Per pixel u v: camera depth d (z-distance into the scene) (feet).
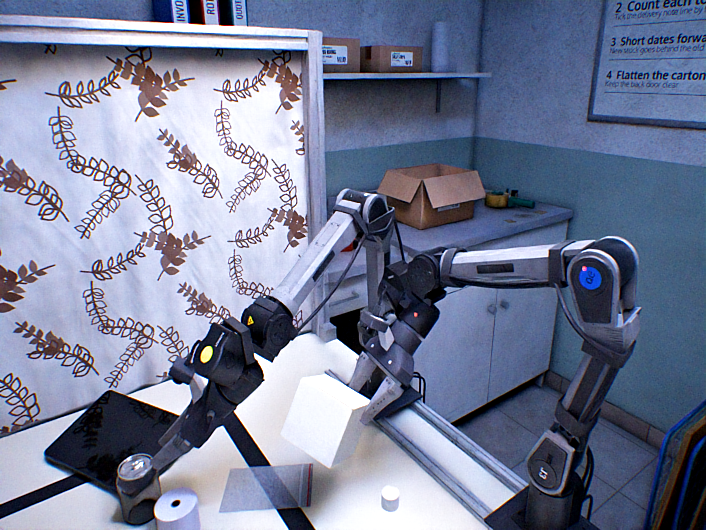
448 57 7.455
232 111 3.757
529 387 8.647
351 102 7.358
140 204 3.508
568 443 2.252
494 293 7.039
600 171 7.210
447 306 6.504
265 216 4.130
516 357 7.819
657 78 6.324
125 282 3.600
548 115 7.750
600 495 6.443
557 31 7.371
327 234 2.846
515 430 7.612
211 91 3.603
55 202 3.210
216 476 3.009
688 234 6.387
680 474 5.239
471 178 6.863
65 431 3.252
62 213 3.246
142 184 3.492
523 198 8.287
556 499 2.373
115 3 5.315
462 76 7.449
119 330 3.632
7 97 2.921
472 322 6.912
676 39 6.067
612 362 1.994
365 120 7.587
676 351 6.781
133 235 3.517
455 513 2.751
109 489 2.918
